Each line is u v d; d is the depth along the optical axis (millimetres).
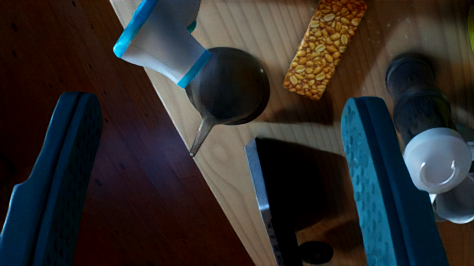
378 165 93
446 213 360
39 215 78
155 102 1623
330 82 400
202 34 400
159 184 1916
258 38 389
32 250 72
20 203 79
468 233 479
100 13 1425
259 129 454
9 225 75
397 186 88
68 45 1547
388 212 84
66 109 100
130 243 2312
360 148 103
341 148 444
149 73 442
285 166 478
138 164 1867
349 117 113
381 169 92
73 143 93
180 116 469
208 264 2242
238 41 396
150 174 1888
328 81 384
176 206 1985
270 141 461
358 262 559
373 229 89
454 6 318
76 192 93
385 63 372
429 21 334
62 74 1647
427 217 83
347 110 113
